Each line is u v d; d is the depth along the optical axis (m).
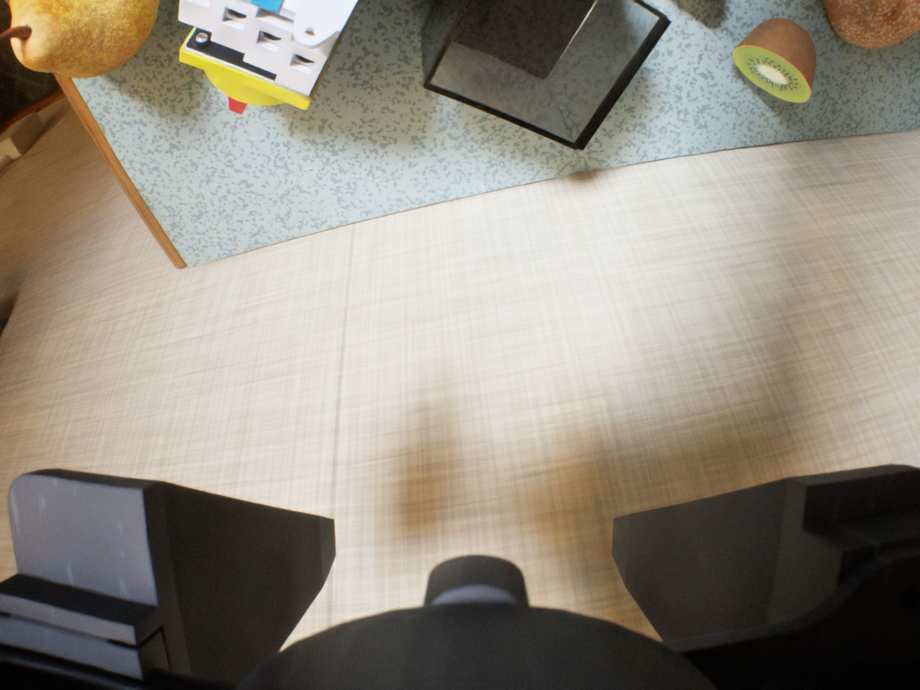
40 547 0.070
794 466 0.208
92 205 0.529
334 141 0.326
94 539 0.069
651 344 0.263
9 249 0.541
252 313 0.343
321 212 0.364
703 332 0.260
